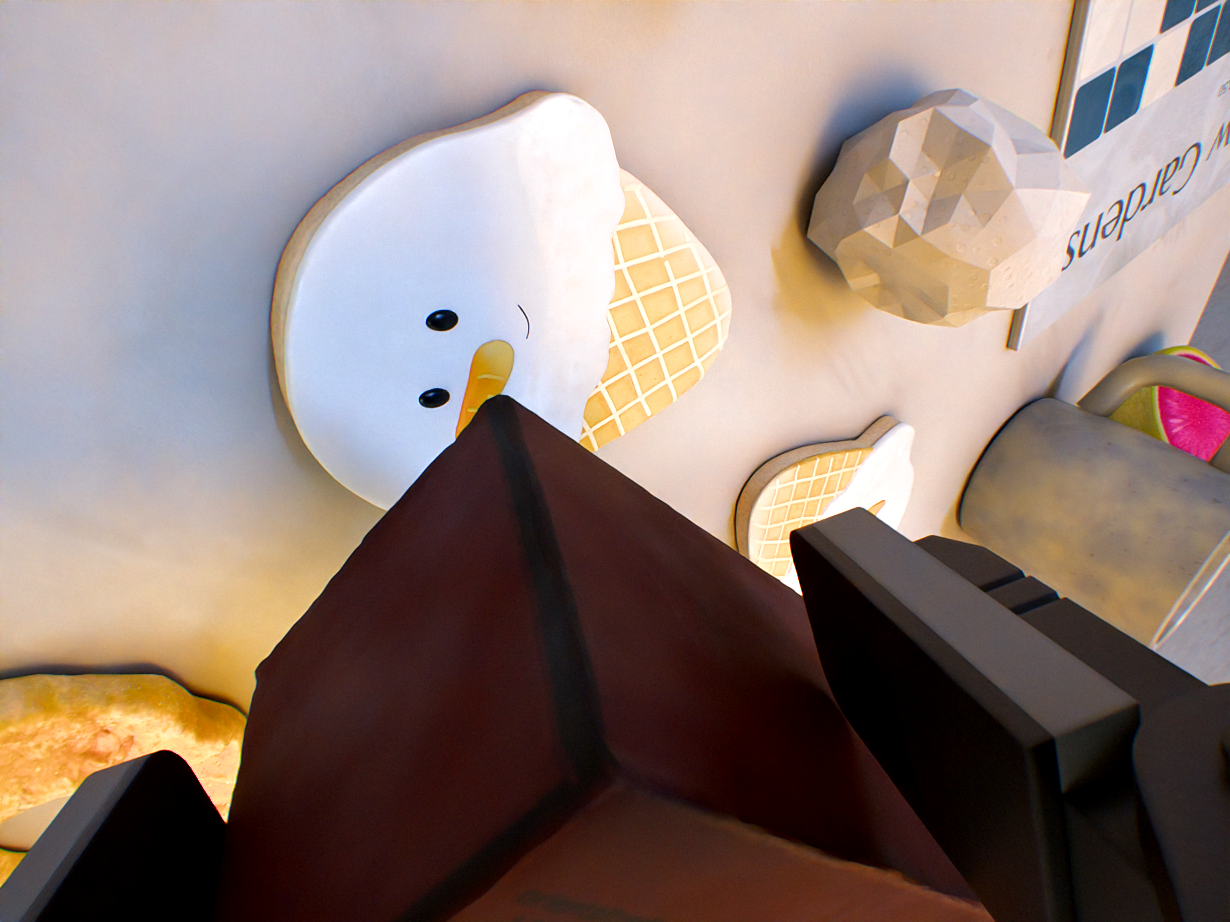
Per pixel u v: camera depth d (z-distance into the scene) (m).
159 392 0.115
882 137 0.162
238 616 0.144
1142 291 0.358
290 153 0.109
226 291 0.113
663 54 0.137
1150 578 0.279
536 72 0.125
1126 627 0.296
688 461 0.204
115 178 0.097
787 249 0.185
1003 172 0.145
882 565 0.059
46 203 0.094
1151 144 0.271
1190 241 0.367
